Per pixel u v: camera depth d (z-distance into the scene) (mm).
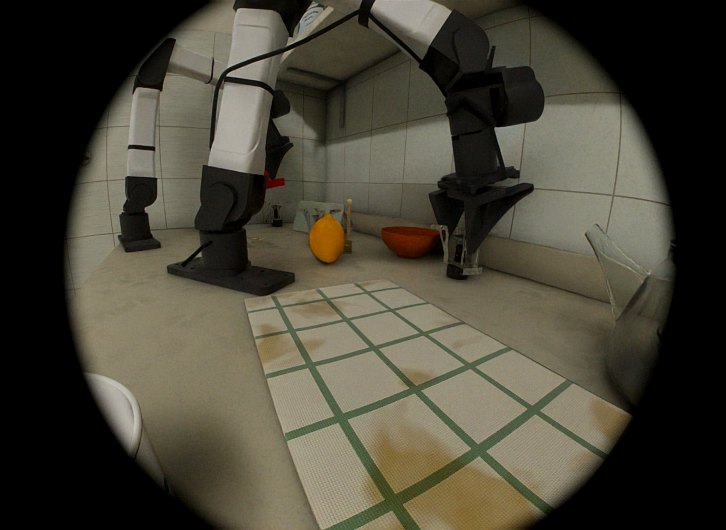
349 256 532
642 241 312
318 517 96
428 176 613
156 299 291
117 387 89
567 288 387
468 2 399
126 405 90
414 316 283
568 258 381
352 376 187
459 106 310
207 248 340
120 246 527
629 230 325
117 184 650
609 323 283
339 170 932
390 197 730
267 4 261
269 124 717
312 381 178
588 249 374
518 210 457
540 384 182
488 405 163
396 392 174
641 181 302
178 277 366
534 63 389
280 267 438
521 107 311
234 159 310
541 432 141
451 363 207
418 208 651
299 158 945
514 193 332
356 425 146
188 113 712
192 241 601
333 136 938
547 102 388
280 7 264
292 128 903
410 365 202
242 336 233
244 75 291
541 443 133
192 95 704
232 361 198
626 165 315
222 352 207
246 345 220
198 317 259
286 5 281
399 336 243
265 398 165
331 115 932
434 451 131
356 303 308
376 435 140
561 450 127
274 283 336
